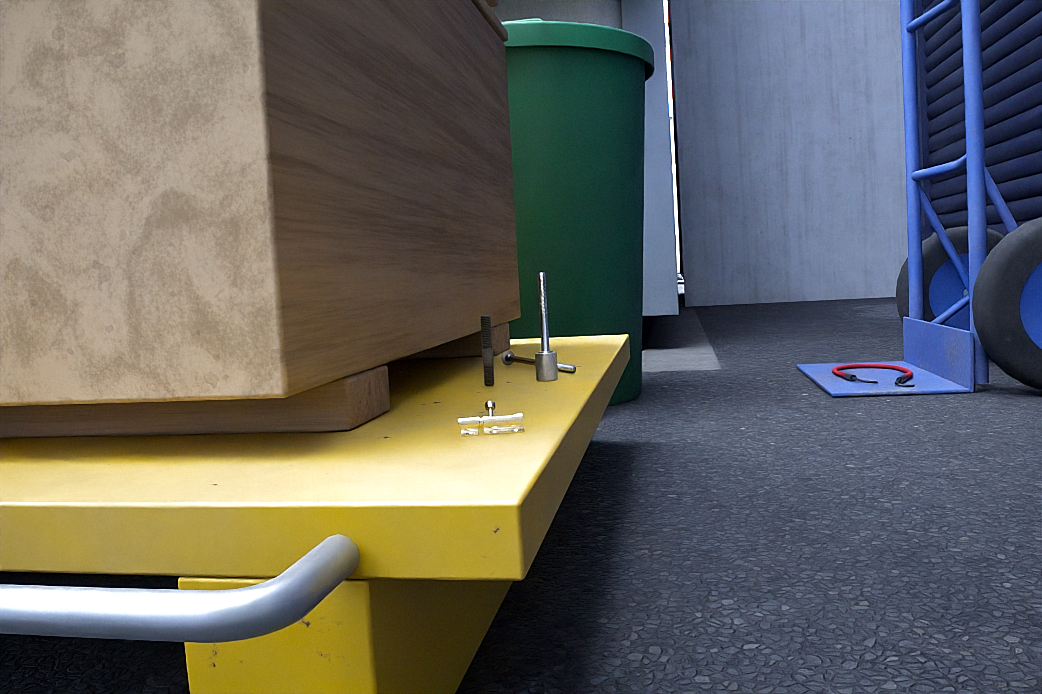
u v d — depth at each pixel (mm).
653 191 2091
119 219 402
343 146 477
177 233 398
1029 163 2857
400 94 584
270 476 371
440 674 409
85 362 412
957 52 3523
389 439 443
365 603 322
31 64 404
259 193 389
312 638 326
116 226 403
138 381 407
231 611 259
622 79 1295
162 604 262
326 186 451
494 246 871
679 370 1728
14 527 345
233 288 395
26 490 366
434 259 651
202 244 396
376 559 319
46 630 269
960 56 3480
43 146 406
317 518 322
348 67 489
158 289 402
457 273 718
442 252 674
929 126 3966
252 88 386
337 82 472
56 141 405
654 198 2092
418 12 635
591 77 1253
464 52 776
